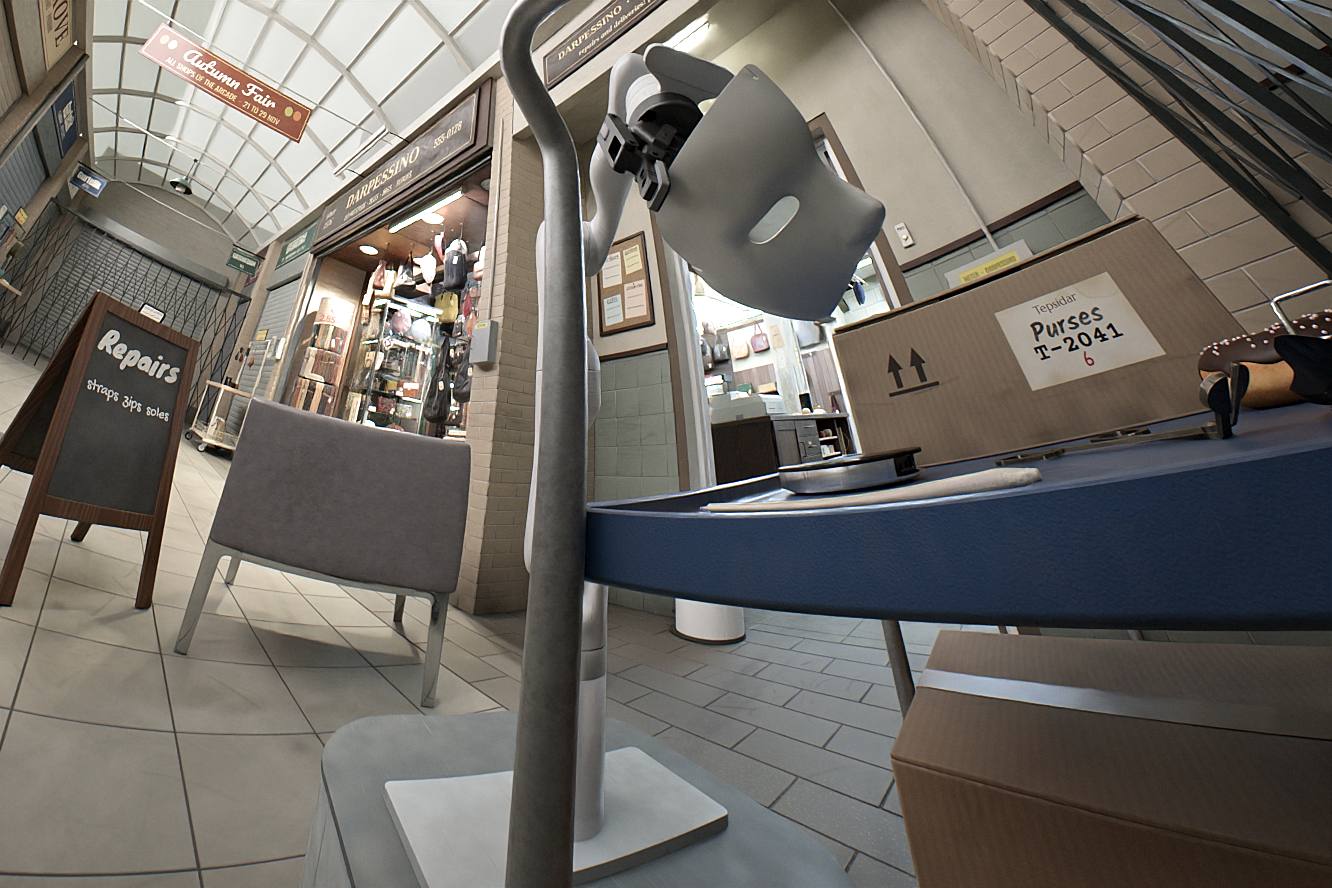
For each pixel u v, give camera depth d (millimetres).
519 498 1477
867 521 74
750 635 743
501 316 2110
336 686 547
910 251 1173
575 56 2855
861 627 627
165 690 402
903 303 1101
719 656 661
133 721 310
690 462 1413
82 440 836
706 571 97
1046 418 152
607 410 1912
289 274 5724
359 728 243
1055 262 204
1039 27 654
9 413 1785
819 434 2241
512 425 1717
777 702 427
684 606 879
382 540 817
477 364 2010
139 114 6337
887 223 1310
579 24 3047
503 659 742
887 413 255
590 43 2782
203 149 7159
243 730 362
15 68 3448
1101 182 447
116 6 4435
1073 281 185
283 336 4517
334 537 807
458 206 3922
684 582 99
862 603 59
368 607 1016
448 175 3623
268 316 5759
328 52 4870
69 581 621
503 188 2774
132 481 873
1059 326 178
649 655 723
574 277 233
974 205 1031
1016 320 209
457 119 3723
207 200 8549
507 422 1717
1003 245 882
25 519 588
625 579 114
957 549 52
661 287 2143
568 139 309
